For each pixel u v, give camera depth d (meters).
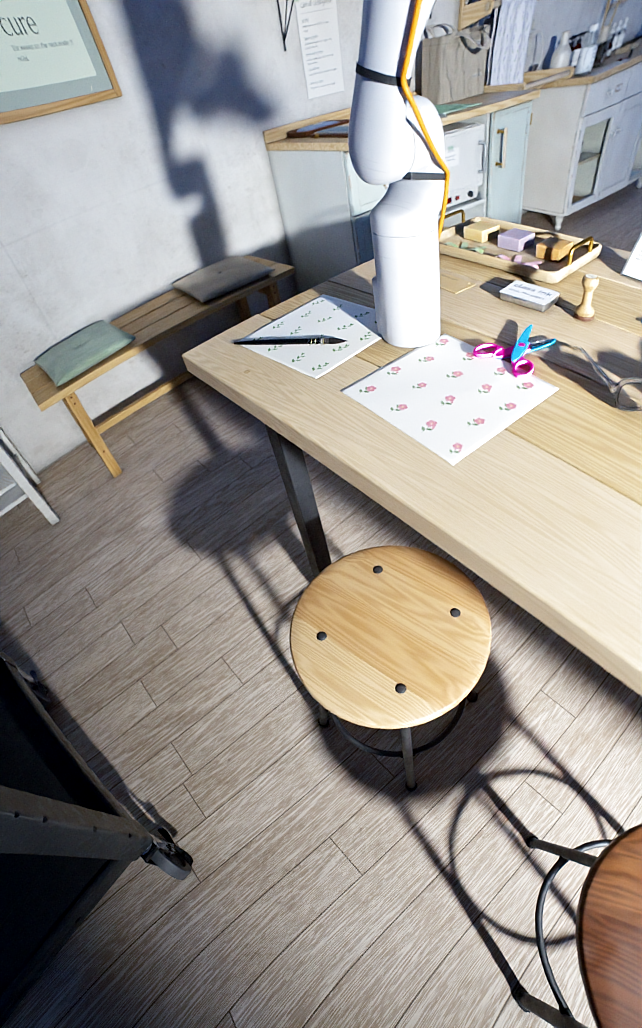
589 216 2.958
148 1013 0.757
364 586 0.785
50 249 1.472
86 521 1.650
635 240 2.605
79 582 1.470
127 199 1.545
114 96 1.331
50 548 1.592
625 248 2.538
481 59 1.902
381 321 0.705
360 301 0.827
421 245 0.580
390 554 0.817
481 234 0.923
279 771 1.024
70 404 1.505
